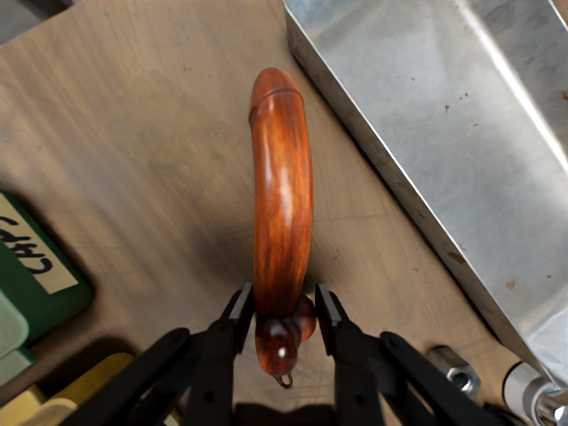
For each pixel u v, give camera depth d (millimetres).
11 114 114
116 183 119
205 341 63
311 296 130
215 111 124
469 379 122
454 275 130
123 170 120
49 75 116
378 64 129
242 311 82
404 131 131
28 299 87
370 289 133
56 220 117
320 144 129
